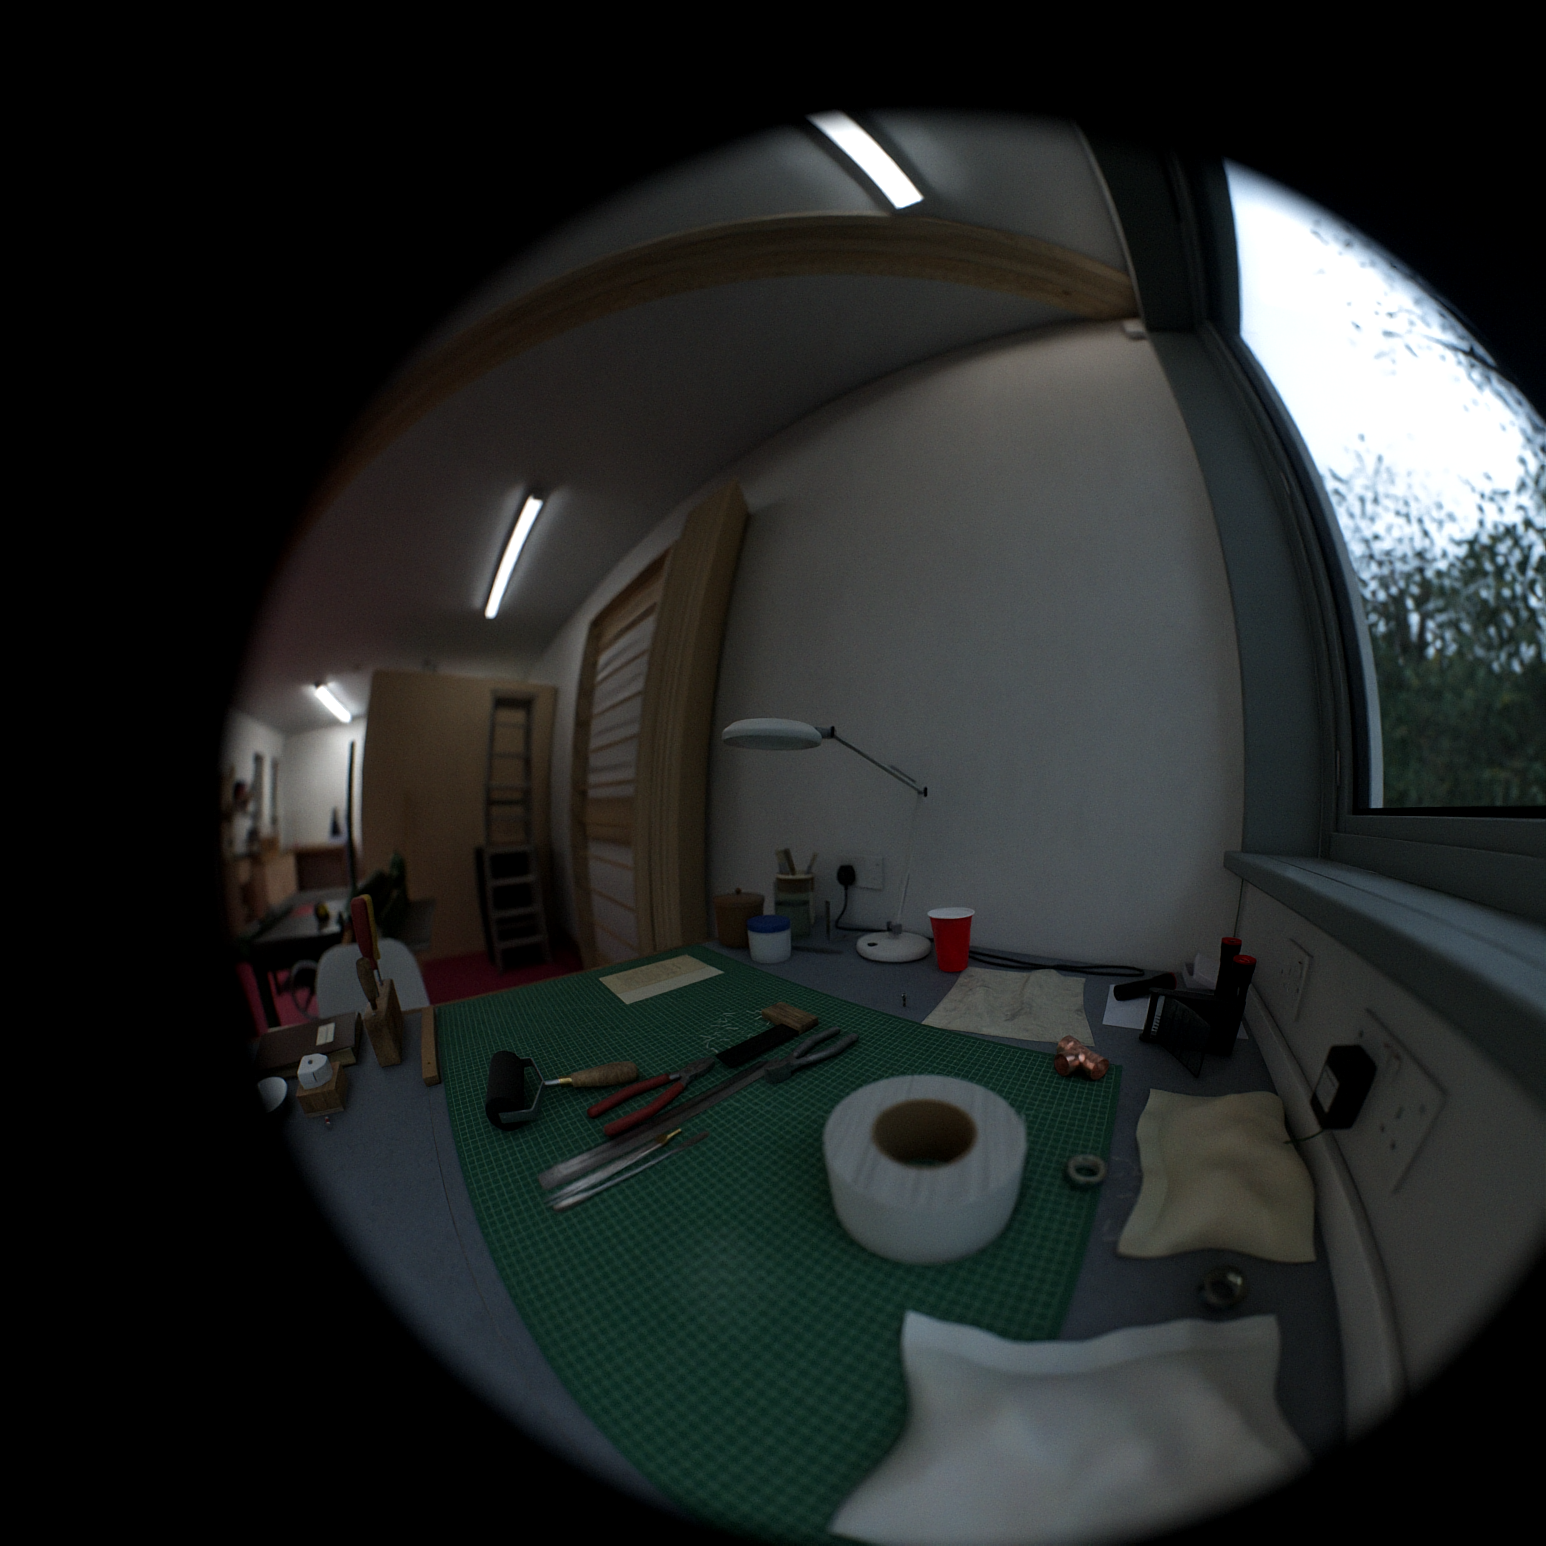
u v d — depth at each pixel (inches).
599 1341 2.68
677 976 26.16
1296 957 16.02
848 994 27.02
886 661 41.21
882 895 42.87
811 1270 7.35
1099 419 28.64
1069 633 33.03
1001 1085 17.38
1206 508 26.03
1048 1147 13.12
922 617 39.12
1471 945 4.09
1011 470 33.57
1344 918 8.98
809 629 45.84
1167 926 31.02
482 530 36.91
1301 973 15.03
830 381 39.11
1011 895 36.83
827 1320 5.77
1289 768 23.32
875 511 41.05
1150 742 30.89
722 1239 7.70
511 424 18.85
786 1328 5.26
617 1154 9.59
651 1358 2.97
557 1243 4.92
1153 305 16.66
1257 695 23.94
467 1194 4.28
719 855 55.30
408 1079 6.50
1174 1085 16.25
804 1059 17.84
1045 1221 9.55
